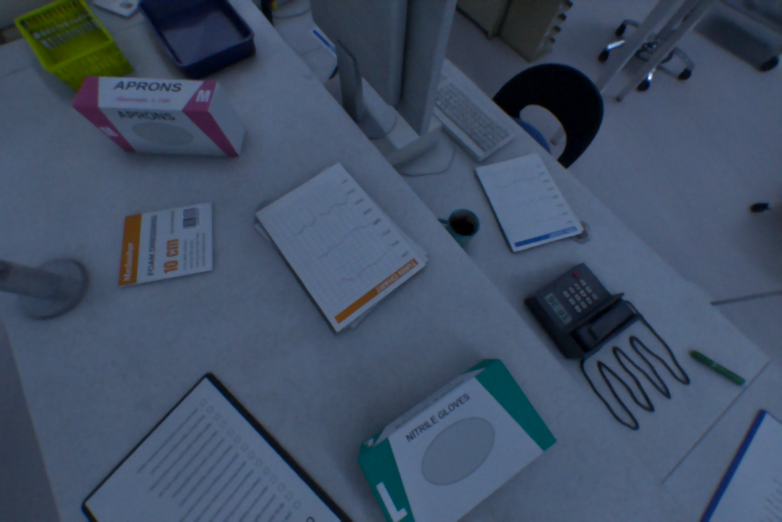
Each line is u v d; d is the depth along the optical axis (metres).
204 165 0.612
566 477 0.437
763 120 2.037
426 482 0.374
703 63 2.216
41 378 0.472
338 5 0.603
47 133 0.634
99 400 0.463
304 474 0.431
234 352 0.490
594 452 0.449
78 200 0.581
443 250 0.556
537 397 0.473
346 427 0.455
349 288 0.511
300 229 0.547
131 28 0.747
